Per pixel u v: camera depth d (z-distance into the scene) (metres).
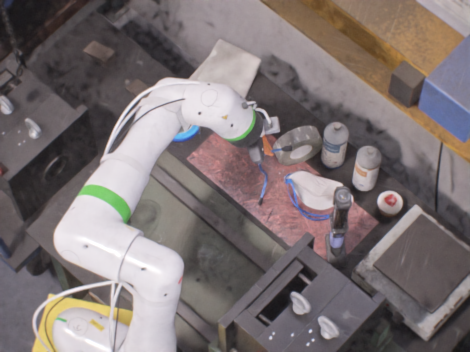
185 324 3.452
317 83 4.017
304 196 3.609
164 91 3.075
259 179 3.640
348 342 3.109
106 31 4.272
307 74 4.023
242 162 3.663
